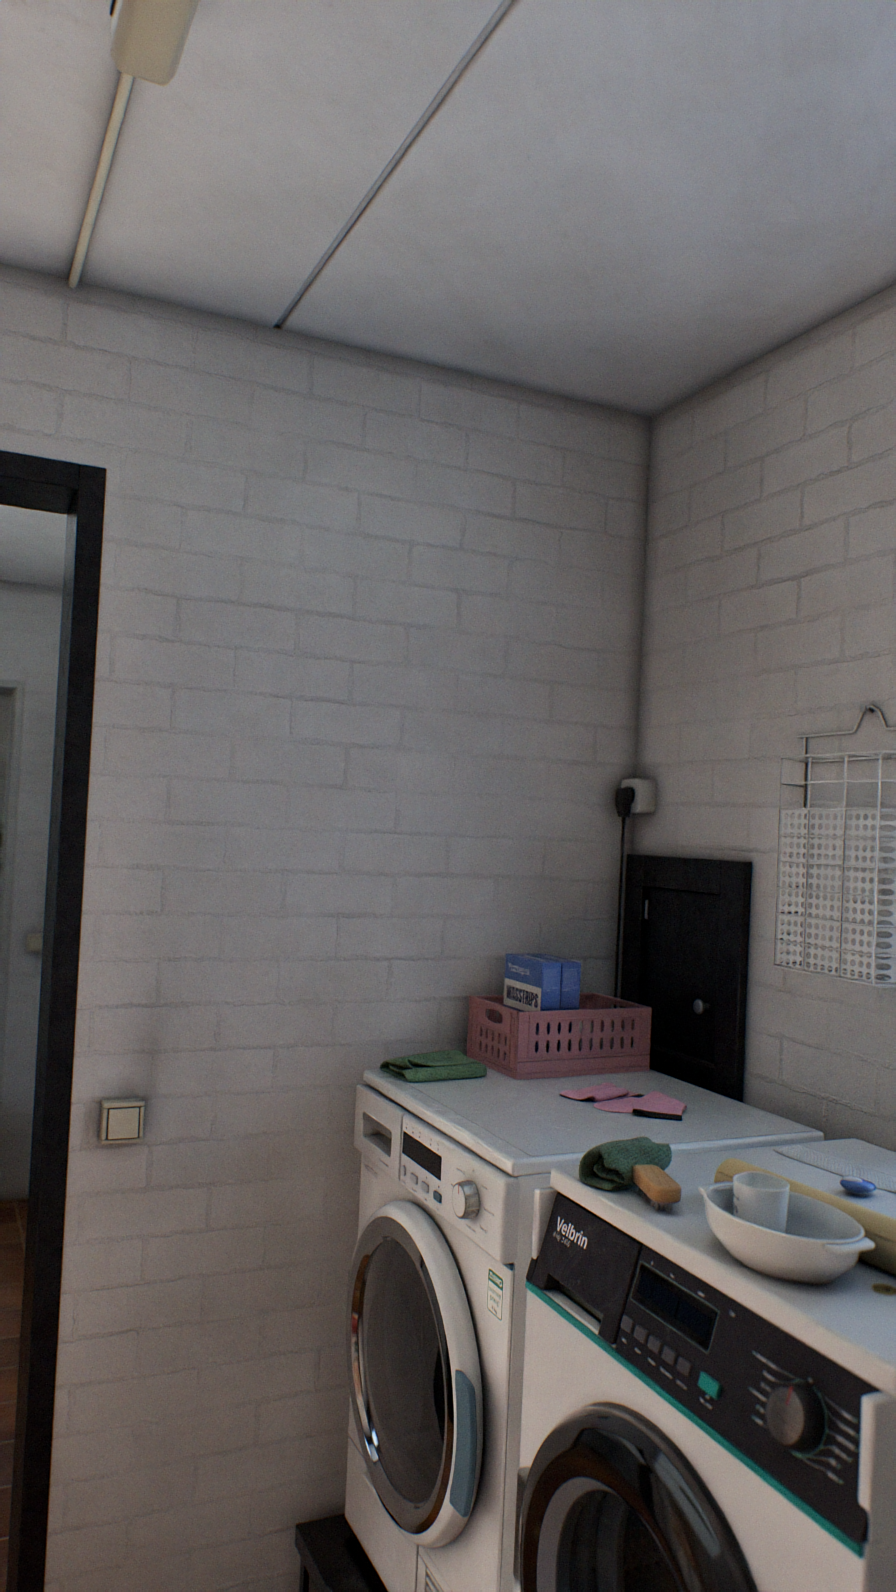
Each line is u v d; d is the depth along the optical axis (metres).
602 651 2.417
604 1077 2.111
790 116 1.434
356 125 1.493
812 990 1.930
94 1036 1.972
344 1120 2.165
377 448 2.202
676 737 2.325
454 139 1.514
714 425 2.265
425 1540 1.662
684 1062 2.208
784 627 2.044
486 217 1.702
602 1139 1.675
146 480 2.015
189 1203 2.040
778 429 2.088
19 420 1.926
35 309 1.938
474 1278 1.646
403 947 2.219
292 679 2.127
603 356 2.173
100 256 1.875
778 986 2.007
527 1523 1.371
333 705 2.161
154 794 2.018
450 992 2.261
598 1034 2.140
